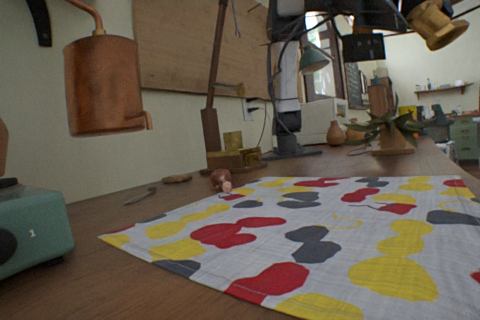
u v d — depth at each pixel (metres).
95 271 0.179
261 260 0.172
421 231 0.169
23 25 0.415
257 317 0.117
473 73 4.219
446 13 0.262
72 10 0.480
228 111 0.909
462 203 0.202
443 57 4.388
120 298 0.142
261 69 1.080
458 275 0.117
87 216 0.355
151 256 0.199
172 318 0.122
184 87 0.715
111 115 0.306
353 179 0.377
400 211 0.220
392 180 0.336
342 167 0.502
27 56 0.414
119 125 0.312
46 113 0.445
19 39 0.409
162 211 0.338
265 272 0.156
